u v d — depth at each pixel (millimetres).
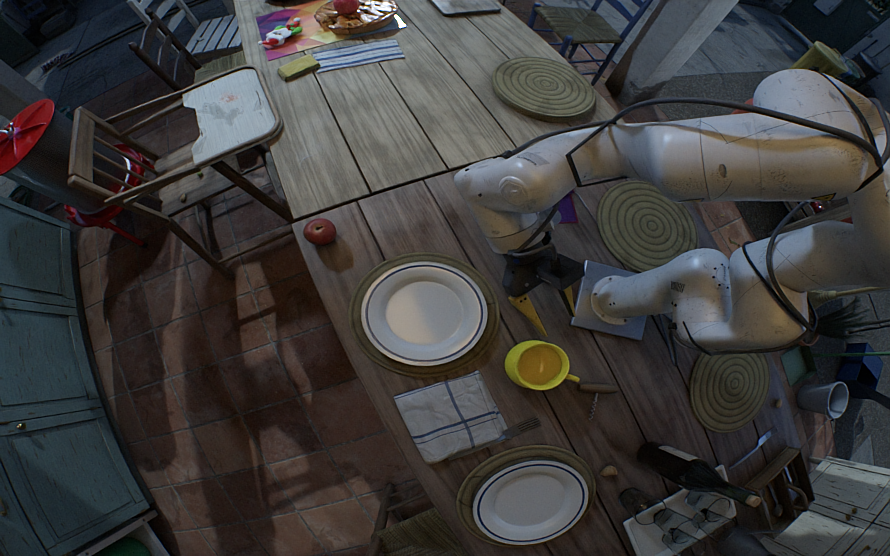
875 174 144
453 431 622
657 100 221
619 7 1325
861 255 187
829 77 155
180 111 1656
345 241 718
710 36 2272
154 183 692
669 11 1162
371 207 742
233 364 1311
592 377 670
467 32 935
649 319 711
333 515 1156
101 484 842
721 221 1660
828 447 1309
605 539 563
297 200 737
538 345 592
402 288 686
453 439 618
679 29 1189
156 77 1739
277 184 1246
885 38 1687
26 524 435
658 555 540
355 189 752
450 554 785
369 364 653
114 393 1208
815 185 164
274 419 1261
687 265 432
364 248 716
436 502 580
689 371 683
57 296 1112
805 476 569
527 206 340
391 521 1167
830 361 1470
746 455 618
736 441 637
